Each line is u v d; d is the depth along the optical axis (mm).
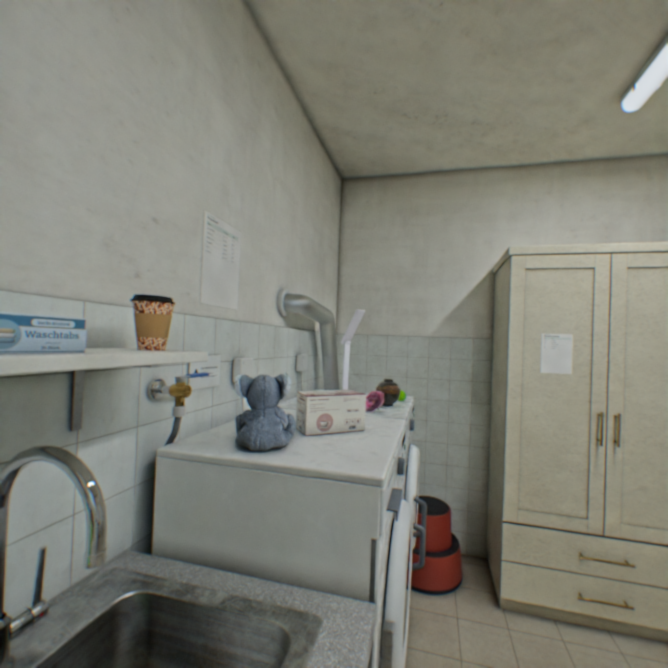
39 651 562
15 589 615
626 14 1270
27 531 631
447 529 2075
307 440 970
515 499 1830
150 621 699
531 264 1838
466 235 2408
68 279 693
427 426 2433
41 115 636
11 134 592
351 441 977
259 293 1452
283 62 1548
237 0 1226
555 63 1498
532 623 1782
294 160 1757
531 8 1261
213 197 1132
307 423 1013
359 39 1417
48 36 643
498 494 1977
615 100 1703
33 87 622
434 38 1399
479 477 2343
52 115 654
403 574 838
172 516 836
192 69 1017
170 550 835
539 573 1794
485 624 1764
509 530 1833
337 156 2311
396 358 2495
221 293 1190
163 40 907
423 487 2429
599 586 1729
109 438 786
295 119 1751
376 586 716
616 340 1737
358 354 2563
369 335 2546
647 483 1698
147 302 703
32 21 617
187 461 831
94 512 473
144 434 882
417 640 1653
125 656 683
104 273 768
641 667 1556
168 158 938
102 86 749
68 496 701
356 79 1632
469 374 2374
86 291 730
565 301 1803
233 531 797
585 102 1724
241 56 1262
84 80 710
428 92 1697
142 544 888
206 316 1118
